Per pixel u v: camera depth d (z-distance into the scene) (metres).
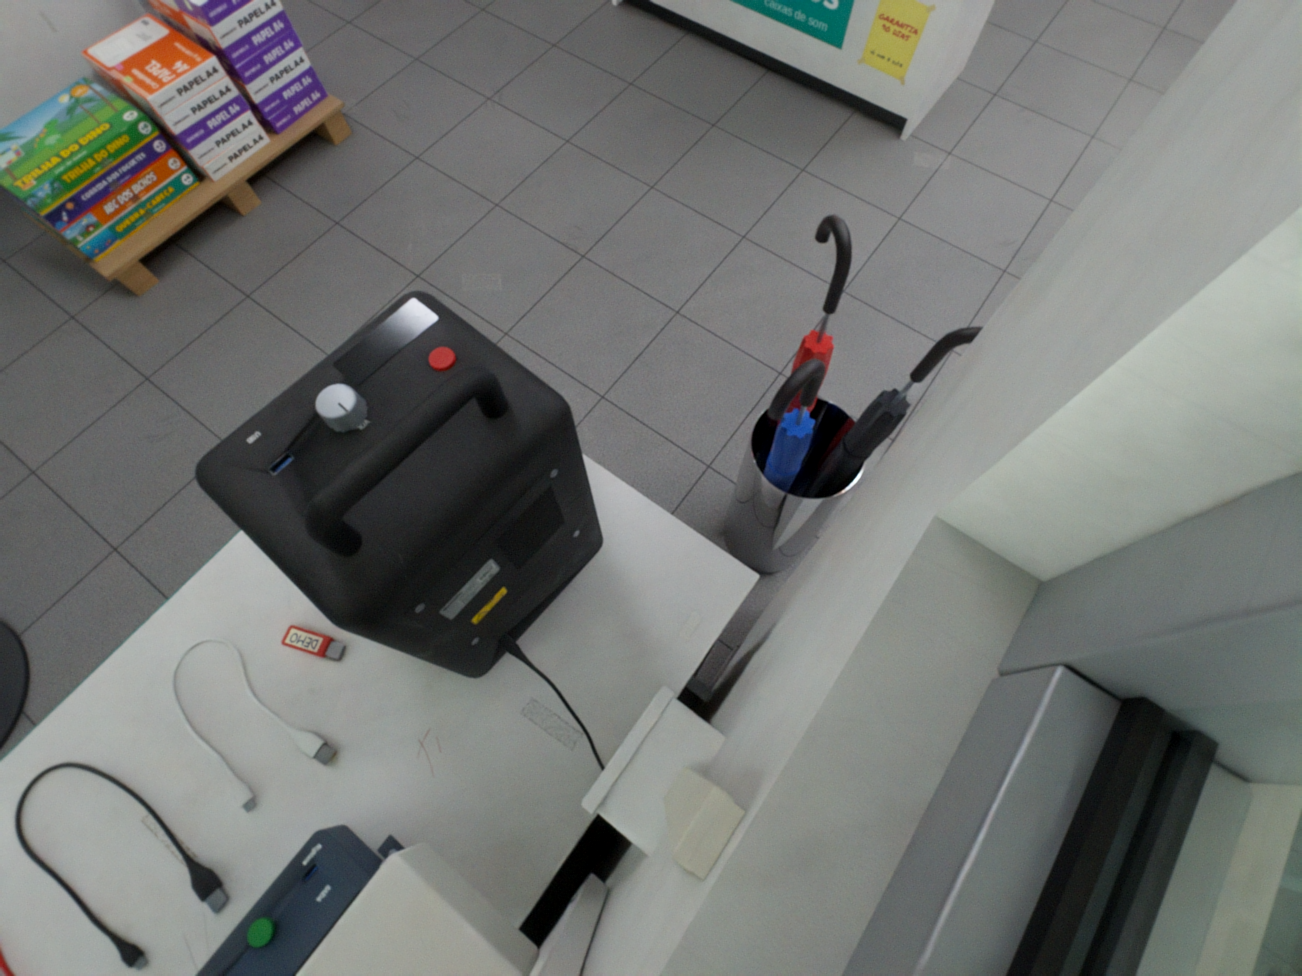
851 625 0.186
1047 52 2.224
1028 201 1.951
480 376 0.306
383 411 0.340
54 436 1.641
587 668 0.543
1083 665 0.126
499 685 0.538
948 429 0.273
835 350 1.739
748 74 2.182
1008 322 0.326
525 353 1.738
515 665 0.545
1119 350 0.108
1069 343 0.150
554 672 0.542
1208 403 0.101
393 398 0.343
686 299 1.808
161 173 1.753
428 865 0.337
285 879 0.452
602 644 0.551
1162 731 0.124
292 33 1.811
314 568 0.306
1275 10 0.174
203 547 1.523
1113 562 0.134
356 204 1.953
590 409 1.669
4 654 1.410
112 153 1.636
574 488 0.419
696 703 1.382
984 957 0.110
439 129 2.081
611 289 1.823
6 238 1.903
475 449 0.331
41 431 1.647
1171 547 0.117
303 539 0.312
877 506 0.363
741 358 1.730
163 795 0.506
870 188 1.974
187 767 0.514
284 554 0.310
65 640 1.438
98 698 0.535
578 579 0.574
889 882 0.137
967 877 0.114
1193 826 0.118
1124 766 0.116
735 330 1.766
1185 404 0.103
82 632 1.445
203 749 0.519
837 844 0.143
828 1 1.873
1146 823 0.116
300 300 1.810
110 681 0.540
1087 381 0.114
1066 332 0.162
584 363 1.725
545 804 0.503
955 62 2.023
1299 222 0.076
